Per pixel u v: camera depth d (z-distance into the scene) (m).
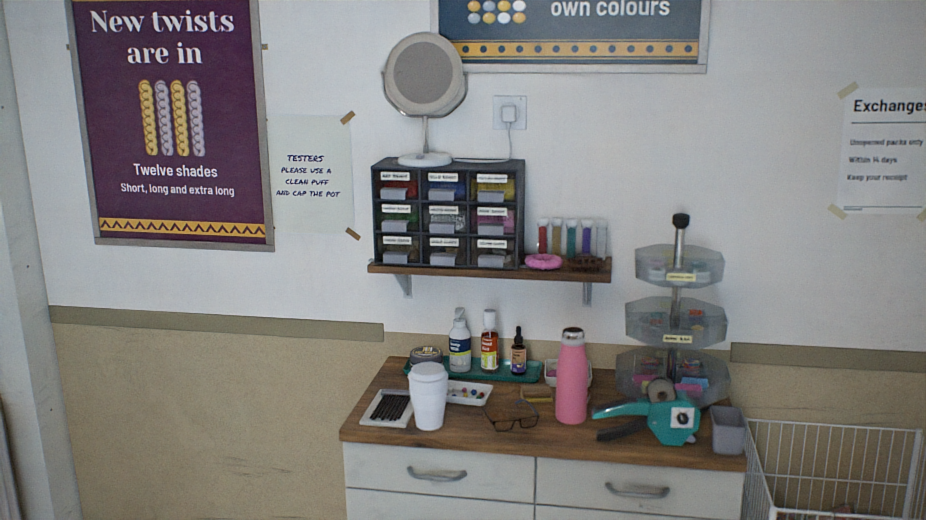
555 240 2.133
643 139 2.068
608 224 2.142
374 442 1.921
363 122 2.179
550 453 1.851
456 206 2.186
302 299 2.352
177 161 2.294
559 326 2.242
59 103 2.314
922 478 2.184
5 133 2.292
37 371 2.462
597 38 2.014
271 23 2.148
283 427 2.480
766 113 2.001
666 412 1.818
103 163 2.335
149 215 2.355
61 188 2.387
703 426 1.927
